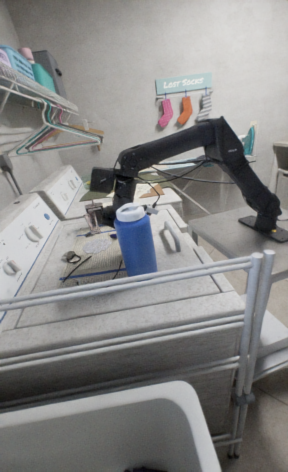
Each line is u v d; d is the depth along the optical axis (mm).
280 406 949
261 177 2545
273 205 657
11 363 454
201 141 525
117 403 367
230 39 1828
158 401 374
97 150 2173
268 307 1419
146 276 359
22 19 1620
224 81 1985
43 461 444
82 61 1790
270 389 1010
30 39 1683
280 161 2442
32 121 1604
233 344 519
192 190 2530
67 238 849
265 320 1014
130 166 510
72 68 1807
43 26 1653
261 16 1772
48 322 484
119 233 483
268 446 843
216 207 2691
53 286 592
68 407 370
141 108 2022
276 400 970
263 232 714
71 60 1779
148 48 1796
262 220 710
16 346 435
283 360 932
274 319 1013
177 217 893
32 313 511
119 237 492
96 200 1250
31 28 1651
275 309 1399
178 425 399
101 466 494
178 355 517
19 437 382
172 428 423
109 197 1270
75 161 2204
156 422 414
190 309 462
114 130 2094
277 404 957
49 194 1002
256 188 630
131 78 1891
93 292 339
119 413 380
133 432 425
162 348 492
